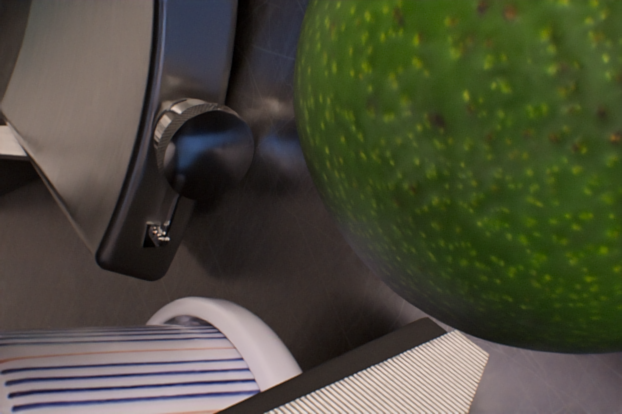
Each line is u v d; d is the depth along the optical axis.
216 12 0.287
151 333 0.242
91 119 0.322
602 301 0.124
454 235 0.126
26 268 0.442
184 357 0.233
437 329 0.062
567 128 0.113
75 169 0.326
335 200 0.143
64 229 0.407
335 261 0.258
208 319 0.248
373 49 0.127
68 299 0.402
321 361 0.262
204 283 0.313
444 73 0.120
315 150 0.143
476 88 0.117
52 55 0.353
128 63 0.300
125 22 0.300
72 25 0.339
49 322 0.418
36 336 0.229
